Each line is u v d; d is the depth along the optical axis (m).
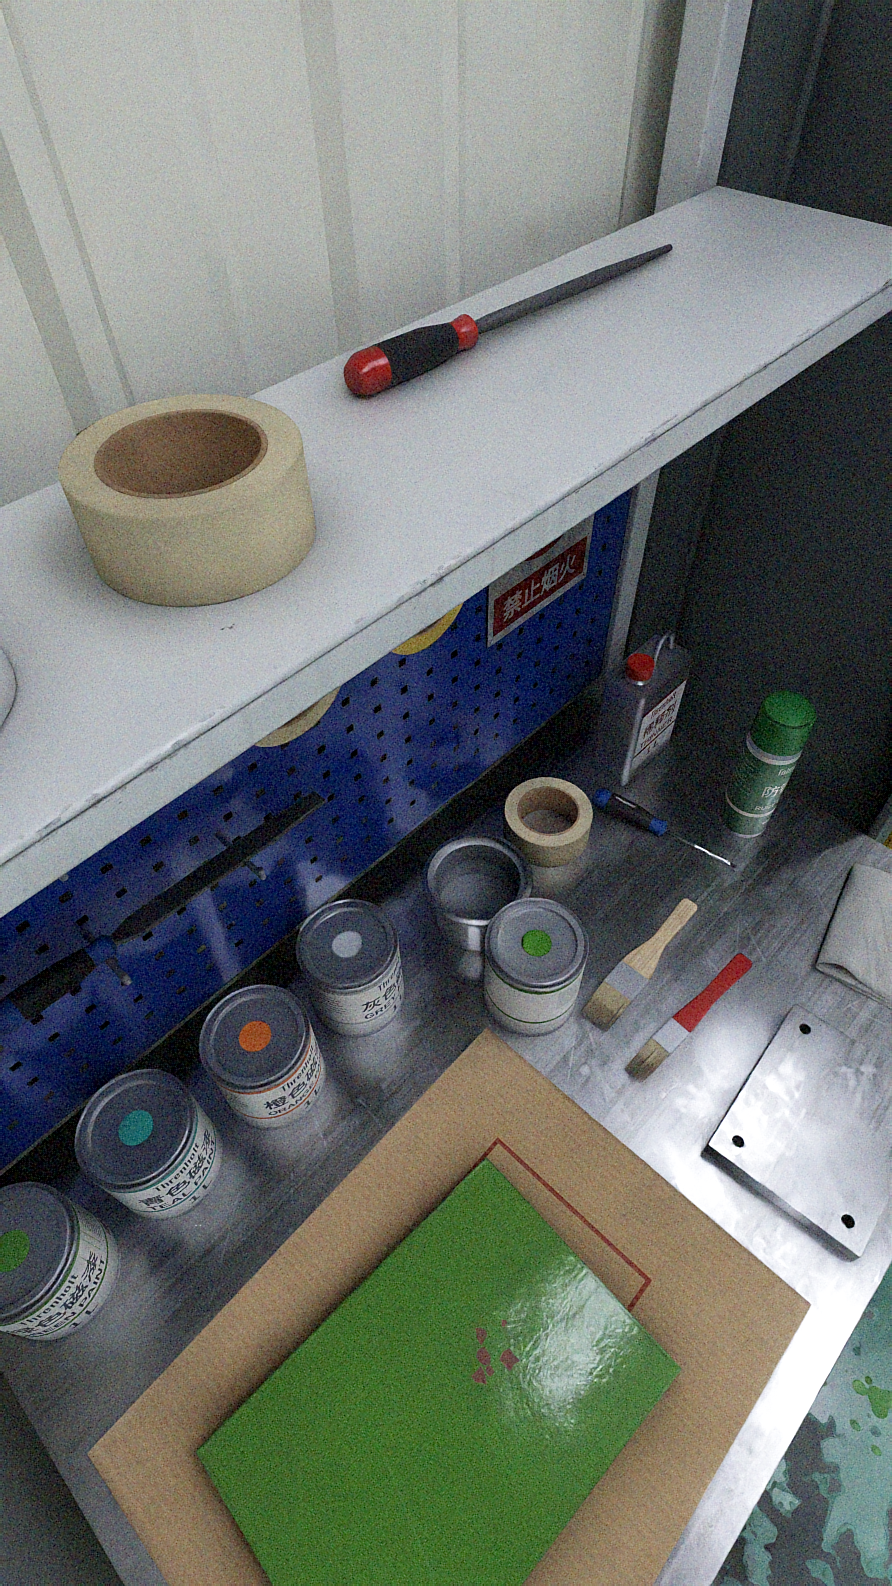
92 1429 0.727
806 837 1.107
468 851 1.019
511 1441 0.686
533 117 0.669
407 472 0.469
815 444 1.022
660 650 1.084
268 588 0.406
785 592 1.172
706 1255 0.795
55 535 0.438
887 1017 0.948
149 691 0.362
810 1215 0.802
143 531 0.366
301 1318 0.769
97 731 0.348
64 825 0.325
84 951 0.669
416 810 1.031
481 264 0.715
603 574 1.054
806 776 1.341
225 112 0.502
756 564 1.179
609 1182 0.837
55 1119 0.827
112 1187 0.738
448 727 0.977
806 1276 0.789
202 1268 0.804
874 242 0.673
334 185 0.570
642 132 0.771
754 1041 0.934
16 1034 0.716
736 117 0.773
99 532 0.376
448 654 0.890
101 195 0.478
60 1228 0.715
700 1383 0.733
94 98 0.451
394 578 0.409
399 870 1.088
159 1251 0.814
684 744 1.216
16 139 0.423
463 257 0.695
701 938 1.016
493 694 1.014
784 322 0.582
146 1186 0.743
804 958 0.997
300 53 0.515
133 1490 0.695
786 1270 0.793
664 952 1.005
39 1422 0.731
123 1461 0.707
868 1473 1.330
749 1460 0.705
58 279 0.471
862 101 0.800
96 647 0.381
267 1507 0.663
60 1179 0.857
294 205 0.565
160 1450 0.711
